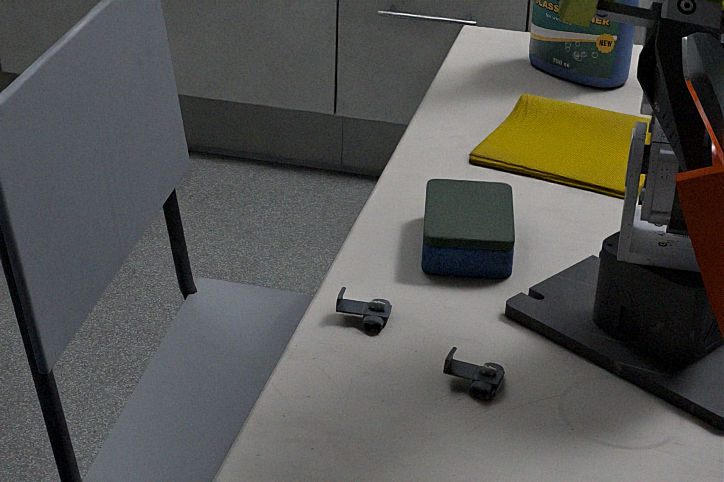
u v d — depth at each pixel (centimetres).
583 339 87.2
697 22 55.0
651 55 57.3
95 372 210.6
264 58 261.8
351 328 89.2
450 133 117.4
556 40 127.9
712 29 54.5
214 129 279.5
